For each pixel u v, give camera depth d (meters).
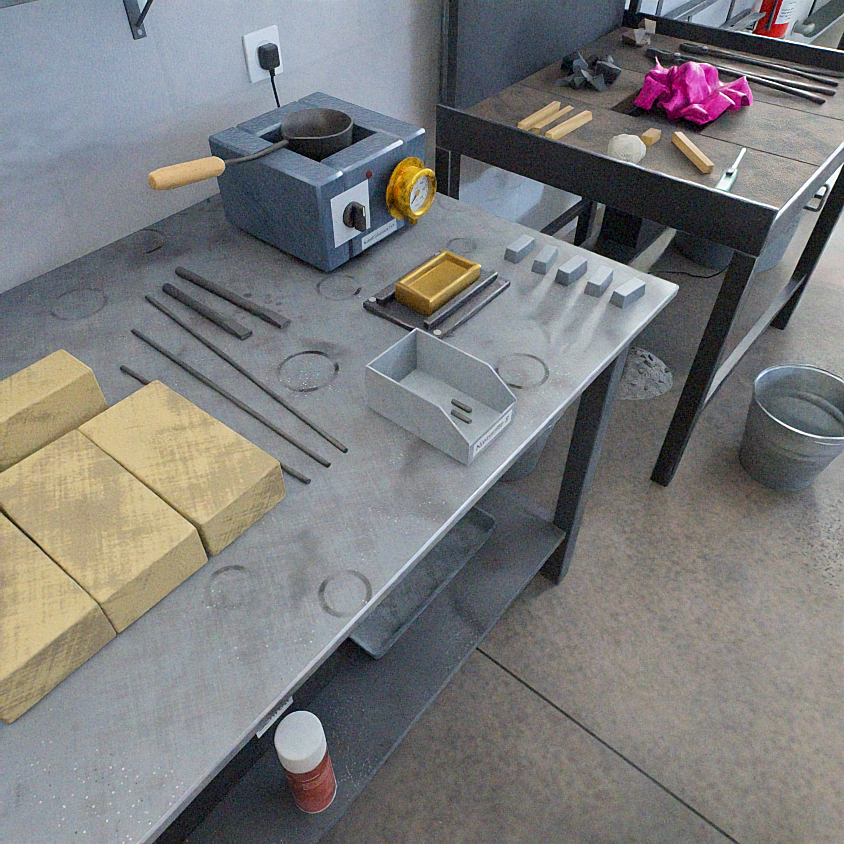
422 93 1.806
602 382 1.271
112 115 1.207
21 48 1.060
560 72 2.002
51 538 0.730
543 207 2.640
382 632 1.414
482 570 1.519
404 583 1.493
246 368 1.015
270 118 1.218
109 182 1.256
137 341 1.058
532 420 0.941
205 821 1.181
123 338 1.063
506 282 1.149
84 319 1.095
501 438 0.918
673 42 2.168
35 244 1.204
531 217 2.601
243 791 1.212
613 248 2.386
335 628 0.727
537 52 1.968
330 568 0.778
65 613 0.670
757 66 2.020
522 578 1.505
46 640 0.651
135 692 0.681
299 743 1.036
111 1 1.127
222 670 0.696
